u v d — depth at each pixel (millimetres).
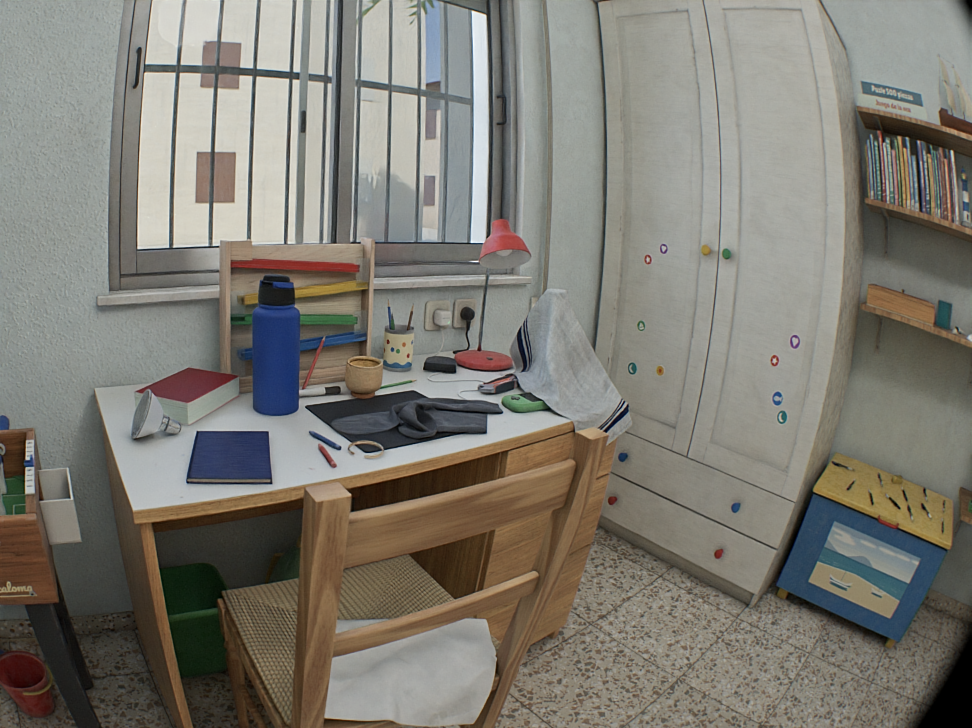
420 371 1497
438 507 595
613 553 1820
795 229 1200
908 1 616
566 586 1318
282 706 720
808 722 636
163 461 934
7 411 1194
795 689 810
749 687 932
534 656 1343
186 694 1197
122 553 1315
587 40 1770
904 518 811
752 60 1209
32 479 836
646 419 1793
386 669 789
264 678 782
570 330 1315
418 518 589
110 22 1120
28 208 1137
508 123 1718
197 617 1208
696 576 1561
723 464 1481
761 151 1270
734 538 1402
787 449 1249
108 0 1102
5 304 1153
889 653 625
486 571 1139
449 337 1711
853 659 751
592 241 1933
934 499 787
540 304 1372
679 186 1596
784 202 1224
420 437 1051
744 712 841
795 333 1231
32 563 737
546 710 1115
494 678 795
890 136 1034
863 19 950
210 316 1382
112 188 1245
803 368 1205
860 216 1204
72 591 1336
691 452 1607
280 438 1058
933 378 935
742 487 1399
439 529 607
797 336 1224
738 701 898
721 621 1285
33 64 1063
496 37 1670
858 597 907
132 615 1418
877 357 1245
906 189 910
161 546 1433
